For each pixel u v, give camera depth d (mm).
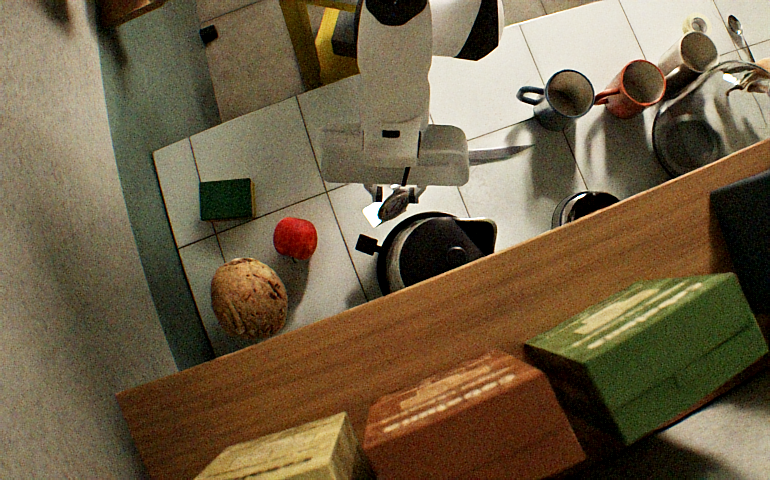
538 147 1041
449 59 1027
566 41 1096
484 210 994
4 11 381
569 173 1048
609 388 368
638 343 379
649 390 376
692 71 1050
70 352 382
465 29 734
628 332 389
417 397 421
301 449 361
